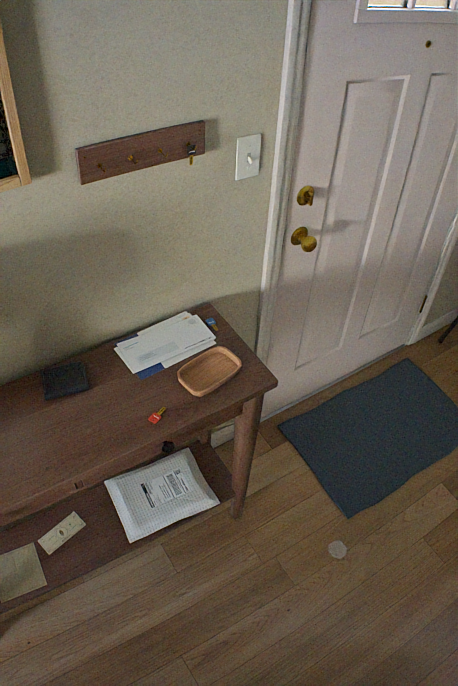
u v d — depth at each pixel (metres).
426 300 2.289
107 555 1.523
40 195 0.987
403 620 1.577
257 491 1.923
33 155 0.923
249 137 1.170
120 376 1.258
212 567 1.706
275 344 1.833
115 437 1.133
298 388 2.157
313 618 1.586
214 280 1.439
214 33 0.950
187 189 1.181
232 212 1.307
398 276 2.017
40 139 0.910
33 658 1.450
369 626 1.565
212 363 1.295
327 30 1.081
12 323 1.150
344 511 1.859
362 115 1.326
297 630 1.558
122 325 1.355
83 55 0.846
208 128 1.099
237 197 1.282
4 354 1.194
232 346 1.344
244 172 1.233
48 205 1.011
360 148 1.409
